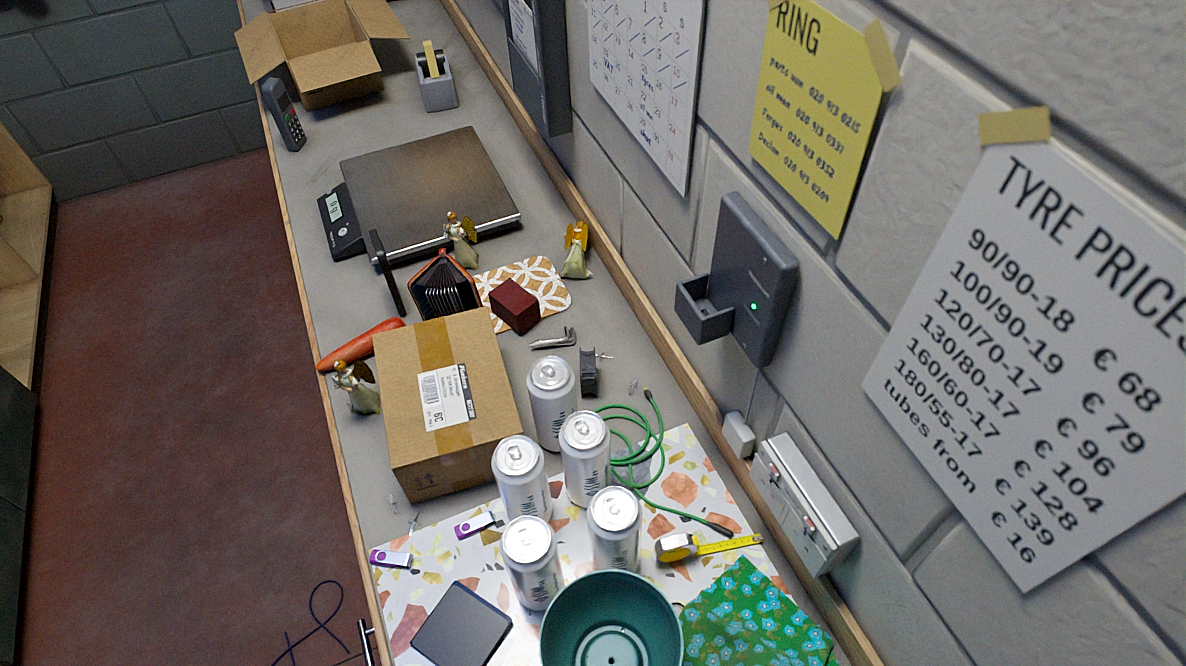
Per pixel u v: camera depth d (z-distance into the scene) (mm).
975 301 475
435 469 932
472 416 944
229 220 2735
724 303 813
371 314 1211
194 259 2604
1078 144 376
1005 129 407
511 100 1517
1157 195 346
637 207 1052
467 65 1709
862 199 556
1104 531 436
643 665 839
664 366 1123
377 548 946
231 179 2897
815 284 663
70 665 1711
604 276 1251
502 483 842
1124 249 364
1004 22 390
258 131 2960
